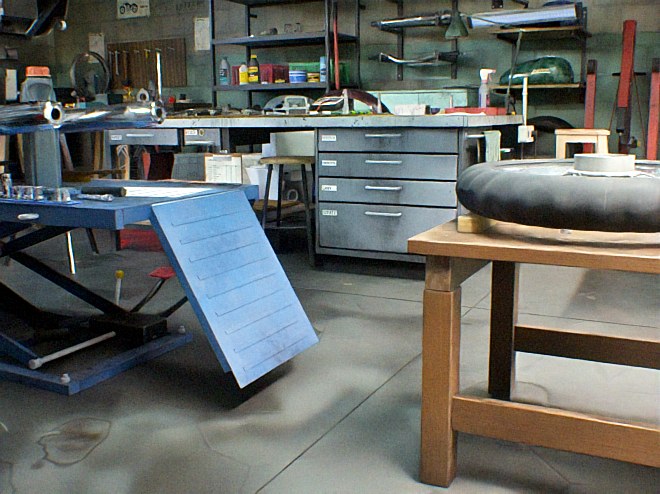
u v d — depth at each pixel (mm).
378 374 2042
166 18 6925
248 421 1735
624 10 5094
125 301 2875
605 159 1392
